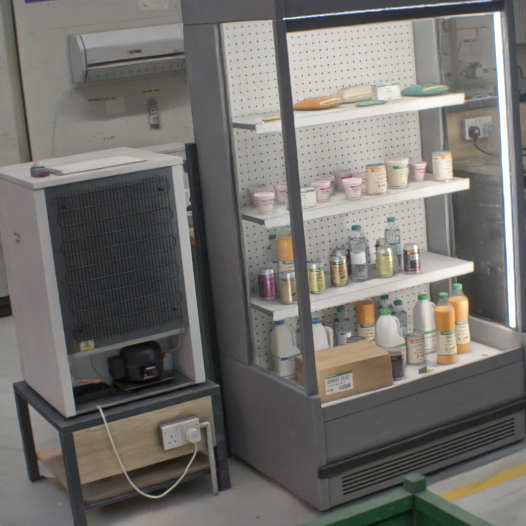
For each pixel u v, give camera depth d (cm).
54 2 666.2
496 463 414.5
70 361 402.5
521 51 850.5
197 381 406.7
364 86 425.0
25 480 439.9
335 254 422.1
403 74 442.7
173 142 708.8
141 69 683.9
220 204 406.6
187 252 396.2
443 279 456.8
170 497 413.6
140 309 390.8
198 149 414.1
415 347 423.5
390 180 422.7
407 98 421.3
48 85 673.4
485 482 399.4
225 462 413.5
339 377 396.0
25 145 680.2
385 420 391.8
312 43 420.1
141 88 703.6
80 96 684.7
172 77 712.7
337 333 436.1
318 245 436.2
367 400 386.6
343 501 388.7
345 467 383.8
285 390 389.6
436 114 438.9
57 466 421.7
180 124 721.0
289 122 354.2
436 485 401.7
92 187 374.7
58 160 413.2
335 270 417.9
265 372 403.8
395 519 255.6
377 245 438.3
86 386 405.9
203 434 406.9
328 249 438.8
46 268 371.4
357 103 406.6
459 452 411.7
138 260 385.3
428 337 435.0
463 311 428.5
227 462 414.0
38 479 438.2
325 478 381.9
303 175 427.7
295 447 391.4
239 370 420.3
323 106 404.1
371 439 390.1
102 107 693.0
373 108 402.0
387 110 405.1
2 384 561.7
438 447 406.1
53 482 435.9
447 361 421.3
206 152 408.5
